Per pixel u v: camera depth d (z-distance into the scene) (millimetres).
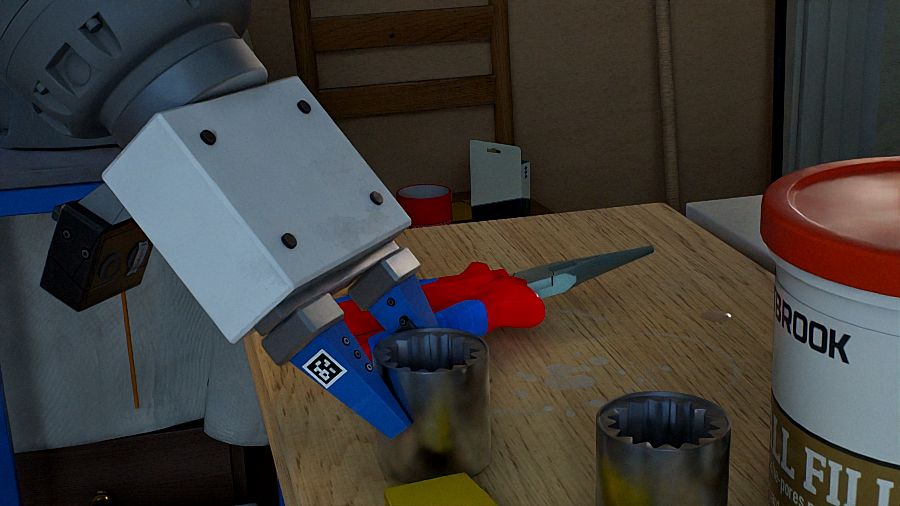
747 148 2313
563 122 2208
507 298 594
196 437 1734
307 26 1975
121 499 1735
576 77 2188
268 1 2020
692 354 575
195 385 1706
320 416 526
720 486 403
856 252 348
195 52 461
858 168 430
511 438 501
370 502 457
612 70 2201
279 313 440
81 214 501
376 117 2123
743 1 2222
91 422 1657
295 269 439
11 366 1610
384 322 503
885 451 364
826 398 375
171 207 445
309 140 495
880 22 2190
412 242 746
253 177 454
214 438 1667
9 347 1599
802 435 389
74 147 1141
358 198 495
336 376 451
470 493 444
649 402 430
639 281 669
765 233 389
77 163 1083
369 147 2136
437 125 2153
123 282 534
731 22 2228
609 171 2259
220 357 1638
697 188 2312
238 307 444
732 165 2316
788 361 391
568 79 2186
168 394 1687
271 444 566
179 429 1729
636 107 2233
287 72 2063
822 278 363
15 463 1524
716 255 706
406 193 1811
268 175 461
